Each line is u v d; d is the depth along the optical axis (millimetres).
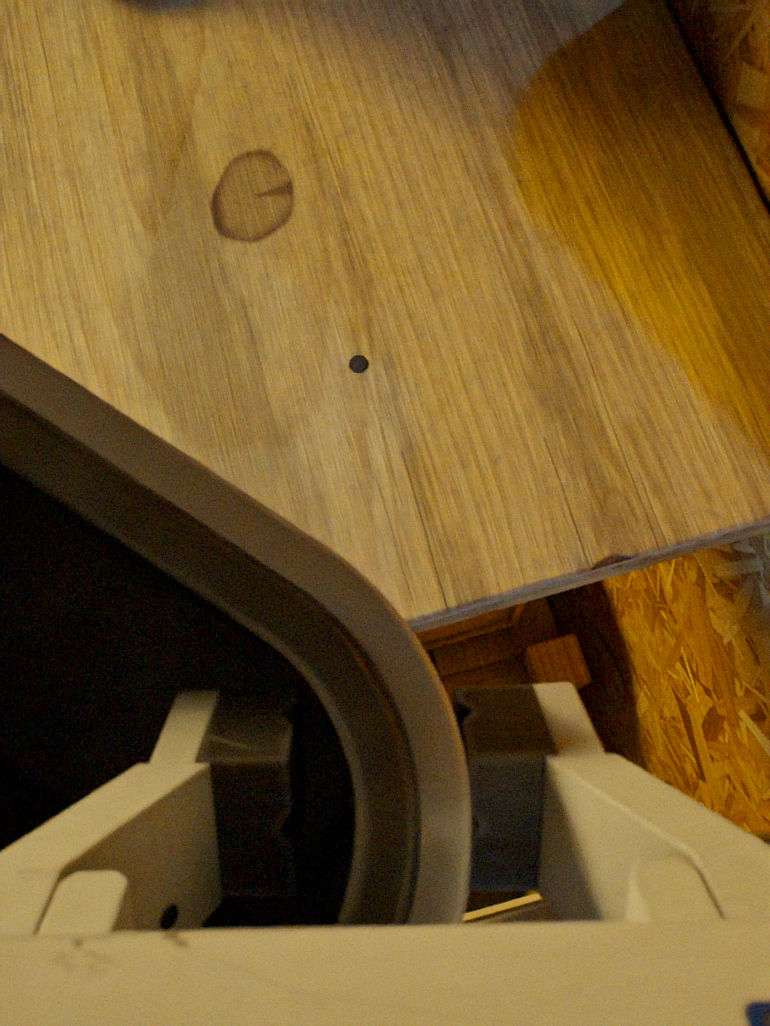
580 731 94
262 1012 51
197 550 90
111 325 303
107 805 82
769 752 448
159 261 308
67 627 154
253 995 52
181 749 92
